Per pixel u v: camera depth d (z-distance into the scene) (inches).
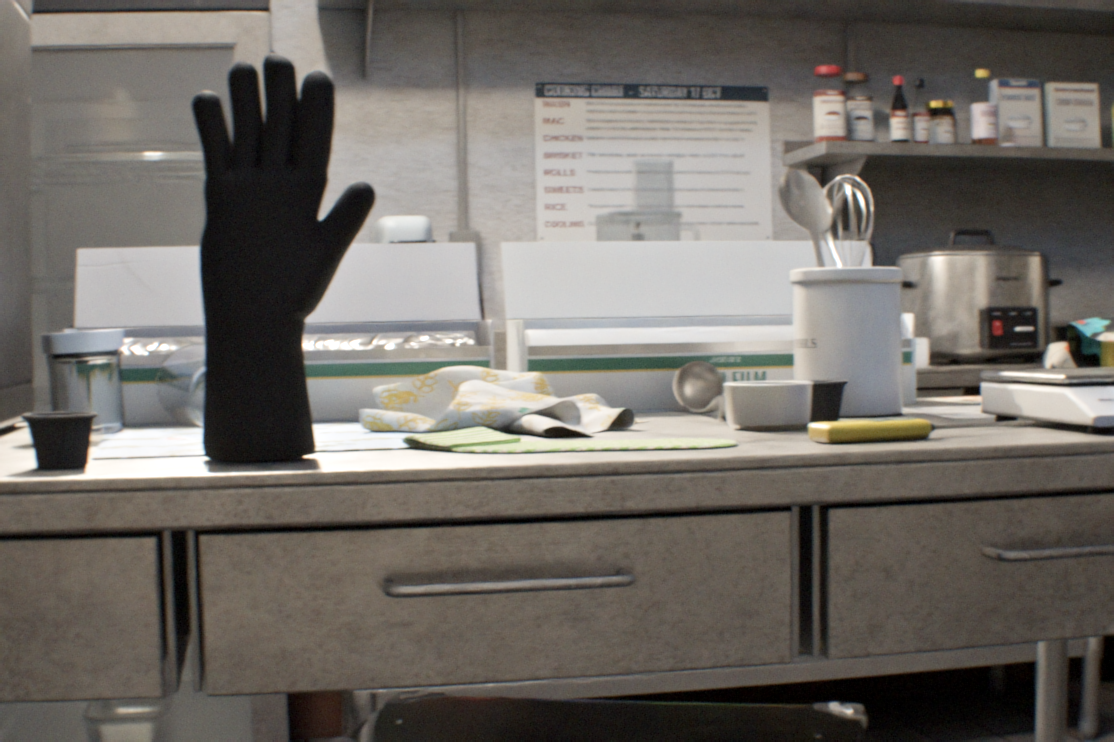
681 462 46.18
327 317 72.50
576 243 76.05
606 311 75.17
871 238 152.25
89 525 42.80
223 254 47.72
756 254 77.66
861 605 48.22
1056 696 77.76
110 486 42.89
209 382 47.94
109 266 71.34
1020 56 156.72
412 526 45.40
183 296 71.54
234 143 47.86
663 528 46.86
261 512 43.77
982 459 48.21
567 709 100.25
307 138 47.09
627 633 46.74
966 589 48.94
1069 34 157.82
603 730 94.72
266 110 47.57
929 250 140.26
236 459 47.29
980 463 48.14
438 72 144.84
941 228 155.41
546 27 146.76
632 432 57.80
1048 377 54.30
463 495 44.91
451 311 73.72
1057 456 48.74
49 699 43.37
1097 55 158.55
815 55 152.21
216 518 43.52
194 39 108.85
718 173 150.38
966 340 137.12
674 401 71.21
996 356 137.30
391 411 64.03
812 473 47.01
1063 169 153.88
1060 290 158.34
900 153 140.42
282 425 47.27
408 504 44.60
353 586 45.05
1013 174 156.89
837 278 63.65
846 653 48.18
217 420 47.62
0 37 59.92
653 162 149.05
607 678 126.11
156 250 72.01
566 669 46.40
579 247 76.01
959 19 149.87
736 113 150.57
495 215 146.34
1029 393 55.59
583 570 46.41
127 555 43.72
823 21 152.28
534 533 46.08
